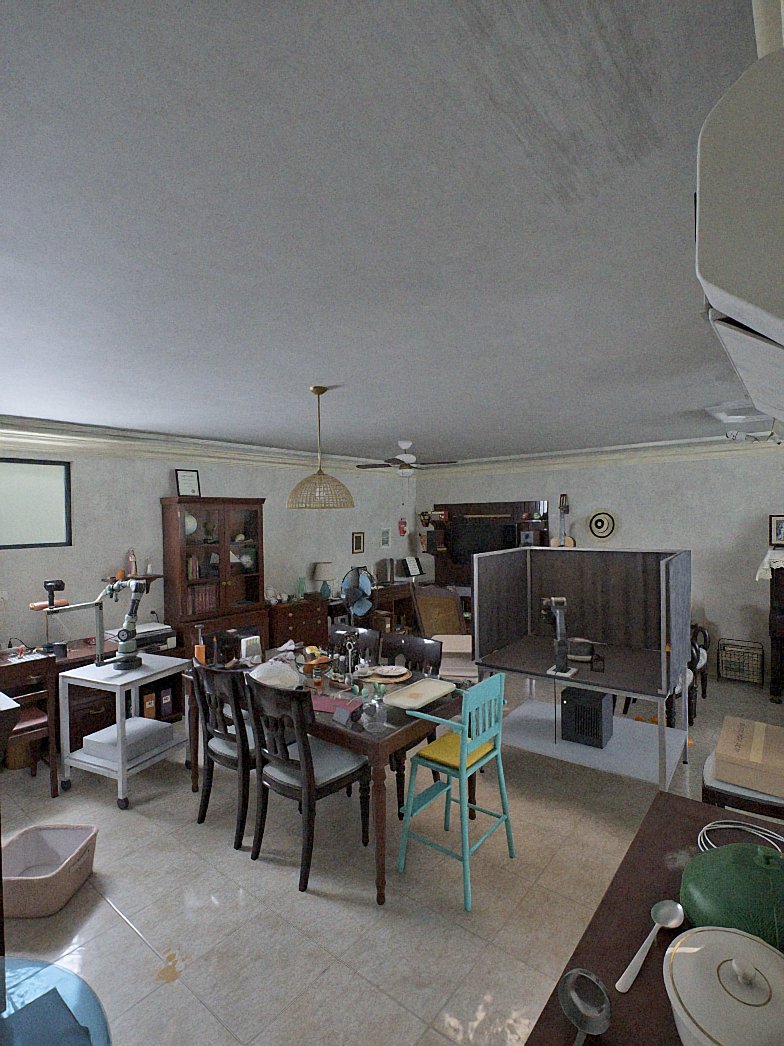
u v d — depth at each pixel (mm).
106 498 4293
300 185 1172
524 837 2701
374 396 3255
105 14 765
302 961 1965
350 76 883
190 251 1453
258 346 2270
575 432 4843
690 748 3679
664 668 2720
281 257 1496
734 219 528
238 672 2621
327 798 3111
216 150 1055
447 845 2647
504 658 3459
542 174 1148
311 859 2556
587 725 3253
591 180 1171
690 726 4056
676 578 2968
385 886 2360
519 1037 1662
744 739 2408
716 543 5302
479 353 2421
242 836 2665
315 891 2335
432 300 1815
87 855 2433
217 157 1076
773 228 508
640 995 888
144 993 1839
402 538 7435
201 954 2003
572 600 3934
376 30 799
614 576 3755
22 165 1087
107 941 2071
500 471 6786
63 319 1925
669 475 5565
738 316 582
